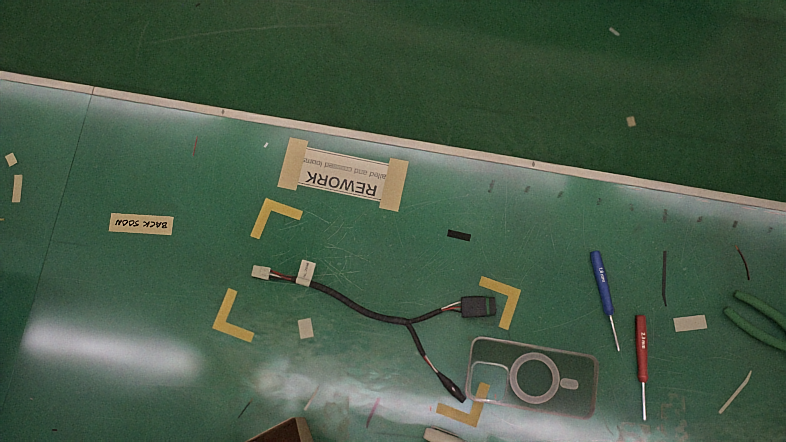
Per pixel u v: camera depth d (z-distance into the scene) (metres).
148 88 1.739
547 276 0.832
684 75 1.737
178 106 0.880
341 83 1.739
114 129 0.874
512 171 0.859
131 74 1.747
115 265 0.838
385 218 0.848
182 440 0.795
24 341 0.820
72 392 0.807
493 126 1.712
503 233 0.843
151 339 0.819
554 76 1.739
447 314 0.823
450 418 0.798
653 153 1.695
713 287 0.828
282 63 1.751
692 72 1.738
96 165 0.864
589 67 1.743
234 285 0.832
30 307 0.828
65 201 0.855
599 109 1.720
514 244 0.840
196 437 0.796
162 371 0.811
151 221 0.848
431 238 0.842
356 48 1.758
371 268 0.835
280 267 0.836
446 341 0.816
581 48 1.754
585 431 0.794
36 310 0.827
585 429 0.795
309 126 0.873
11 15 1.784
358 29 1.769
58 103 0.882
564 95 1.728
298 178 0.858
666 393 0.802
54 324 0.824
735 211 0.847
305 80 1.741
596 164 1.690
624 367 0.809
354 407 0.802
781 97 1.723
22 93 0.885
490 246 0.840
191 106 0.879
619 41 1.757
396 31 1.767
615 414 0.798
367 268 0.835
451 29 1.767
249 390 0.806
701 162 1.689
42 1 1.791
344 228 0.846
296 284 0.832
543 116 1.717
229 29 1.771
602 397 0.802
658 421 0.796
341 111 1.723
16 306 0.828
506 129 1.710
